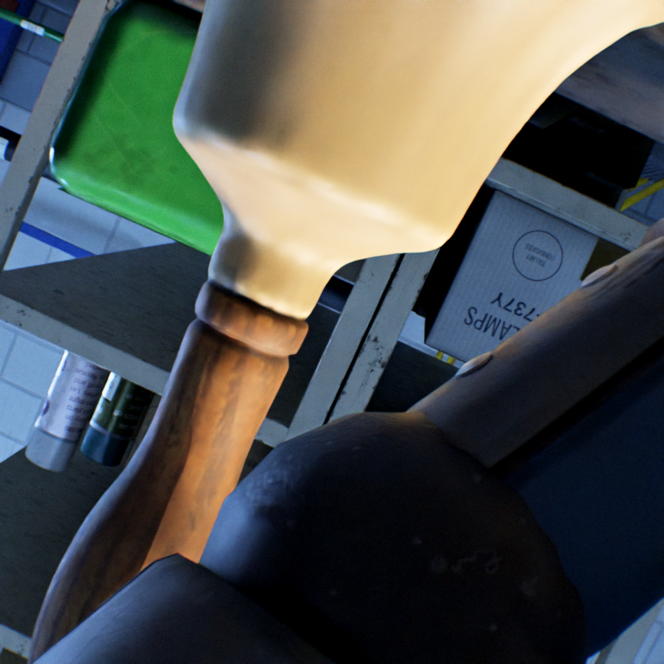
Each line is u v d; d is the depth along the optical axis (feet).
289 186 0.478
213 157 0.494
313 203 0.482
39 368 14.555
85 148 0.744
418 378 7.569
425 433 0.165
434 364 8.762
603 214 4.333
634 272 0.183
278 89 0.469
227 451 0.540
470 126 0.485
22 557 5.381
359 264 5.421
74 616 0.534
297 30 0.463
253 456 4.742
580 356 0.169
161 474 0.537
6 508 5.868
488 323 4.735
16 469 6.484
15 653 4.882
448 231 0.523
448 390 0.180
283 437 4.496
